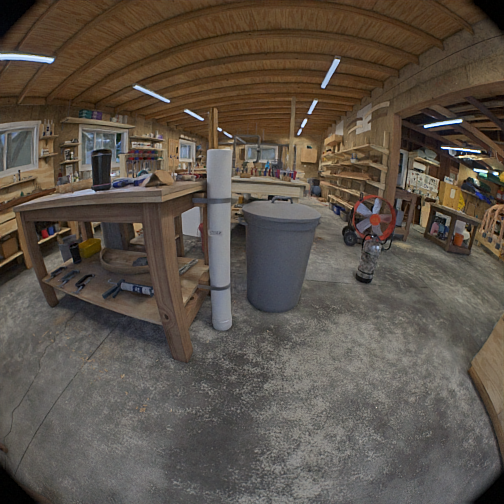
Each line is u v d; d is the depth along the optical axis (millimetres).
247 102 4282
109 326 1065
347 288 1681
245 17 1153
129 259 1395
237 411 709
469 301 1344
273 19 1190
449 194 4111
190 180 911
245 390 816
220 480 403
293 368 944
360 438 538
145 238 669
